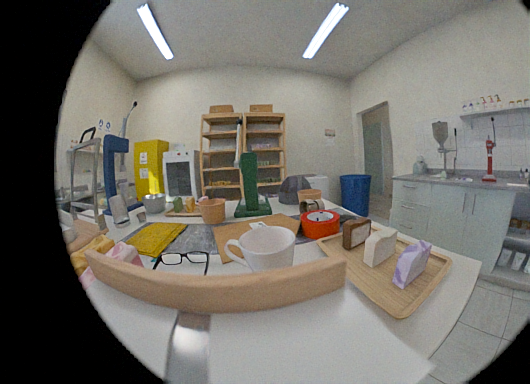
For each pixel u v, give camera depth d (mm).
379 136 4027
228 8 865
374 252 222
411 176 1455
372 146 4332
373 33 1519
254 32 1425
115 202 173
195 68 1774
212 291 60
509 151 586
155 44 752
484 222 585
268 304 76
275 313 73
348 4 1040
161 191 1414
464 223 760
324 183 2210
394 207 1537
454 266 155
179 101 1721
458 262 159
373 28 1413
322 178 2195
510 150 573
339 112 3014
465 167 1127
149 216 348
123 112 969
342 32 1577
